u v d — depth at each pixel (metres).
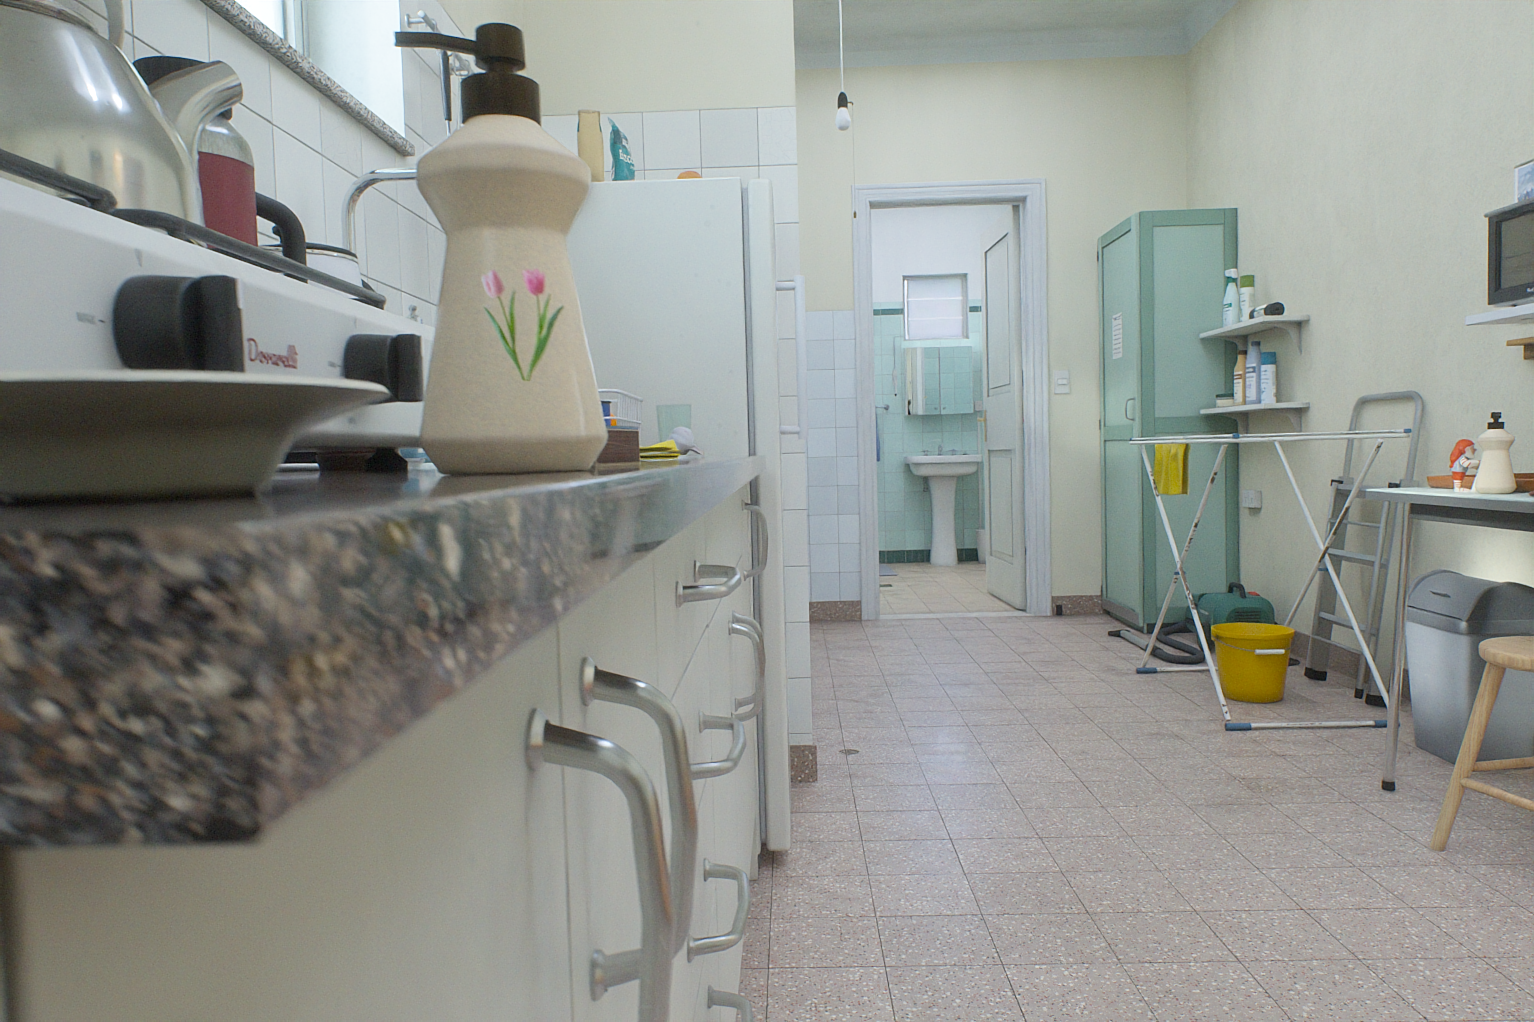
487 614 0.178
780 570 2.260
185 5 1.212
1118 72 5.461
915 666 4.396
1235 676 3.646
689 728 0.906
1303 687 3.835
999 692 3.892
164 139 0.545
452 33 2.201
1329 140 4.039
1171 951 1.883
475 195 0.406
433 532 0.152
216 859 0.168
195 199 0.568
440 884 0.271
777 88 2.814
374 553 0.130
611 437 0.602
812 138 5.520
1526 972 1.774
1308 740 3.164
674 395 2.245
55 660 0.101
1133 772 2.906
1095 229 5.505
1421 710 3.021
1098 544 5.590
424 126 2.013
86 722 0.102
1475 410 3.223
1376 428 3.769
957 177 5.510
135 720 0.101
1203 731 3.294
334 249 1.058
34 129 0.486
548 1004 0.382
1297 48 4.269
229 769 0.101
